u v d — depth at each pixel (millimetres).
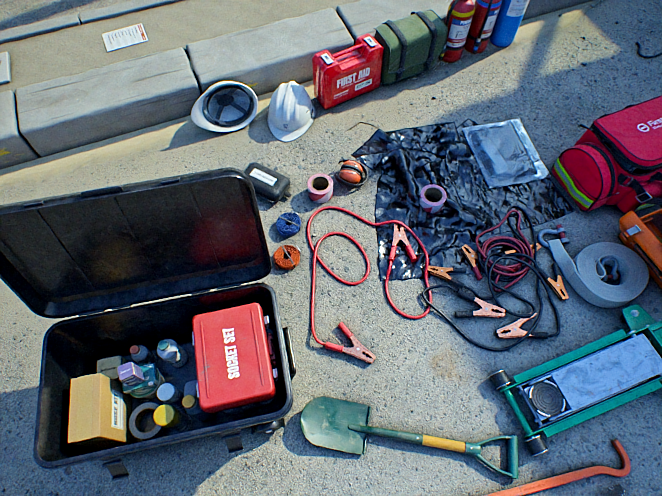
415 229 1992
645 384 1573
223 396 1354
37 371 1720
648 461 1573
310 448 1594
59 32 2413
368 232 2003
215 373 1386
